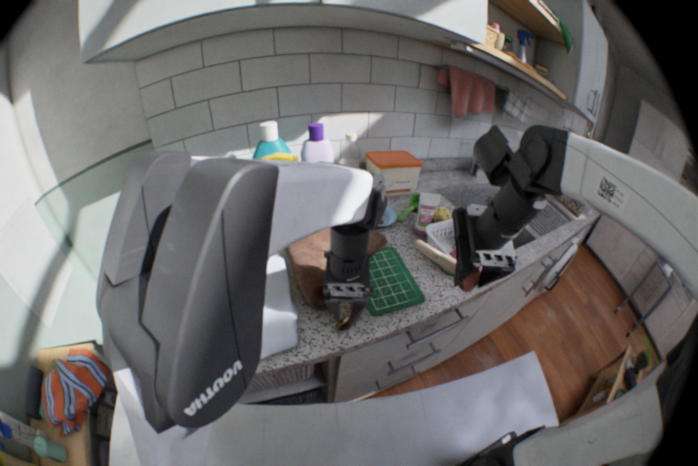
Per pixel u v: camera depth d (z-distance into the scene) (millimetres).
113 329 86
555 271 1022
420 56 598
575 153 106
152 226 102
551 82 558
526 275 712
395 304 492
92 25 122
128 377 97
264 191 83
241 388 114
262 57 505
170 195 106
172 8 184
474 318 747
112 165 538
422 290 519
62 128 358
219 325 84
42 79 198
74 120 371
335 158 808
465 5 269
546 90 546
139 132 519
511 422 273
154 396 72
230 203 71
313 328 461
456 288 518
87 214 586
